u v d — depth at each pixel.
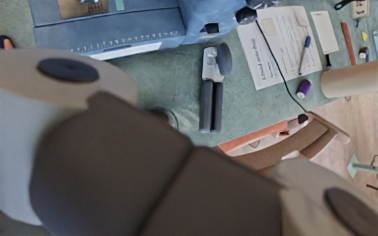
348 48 0.671
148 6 0.315
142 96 0.400
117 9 0.296
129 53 0.350
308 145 0.637
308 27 0.584
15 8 0.308
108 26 0.292
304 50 0.565
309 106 0.579
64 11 0.266
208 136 0.453
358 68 0.486
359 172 1.984
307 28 0.581
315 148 0.622
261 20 0.510
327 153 1.728
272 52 0.522
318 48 0.602
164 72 0.416
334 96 0.587
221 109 0.429
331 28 0.634
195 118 0.442
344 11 0.674
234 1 0.263
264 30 0.513
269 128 0.759
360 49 0.713
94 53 0.295
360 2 0.674
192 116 0.439
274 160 0.596
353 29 0.695
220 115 0.427
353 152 1.920
